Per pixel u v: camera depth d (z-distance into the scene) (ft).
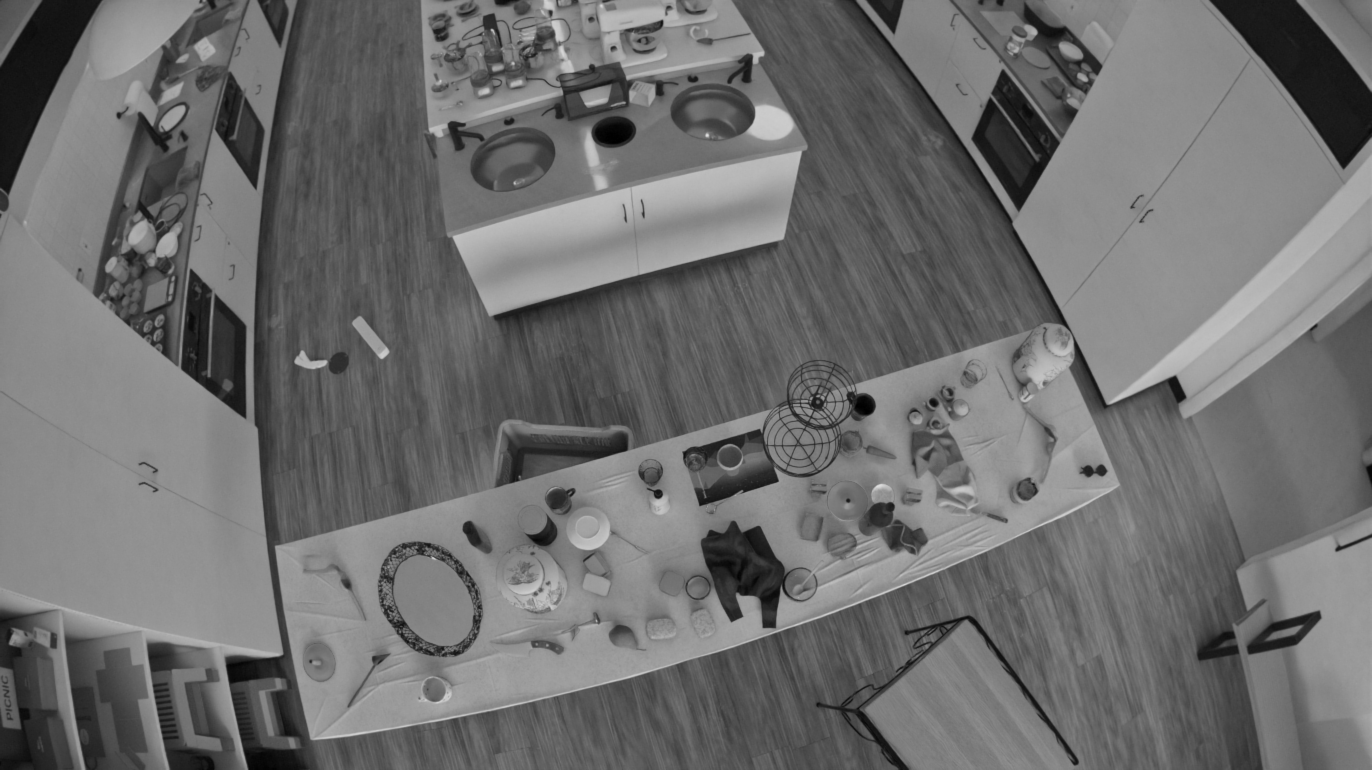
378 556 7.625
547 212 9.470
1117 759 8.582
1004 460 8.126
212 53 11.081
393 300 11.891
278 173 13.305
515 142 10.074
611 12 9.037
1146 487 10.479
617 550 7.719
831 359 11.434
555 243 10.175
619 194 9.611
